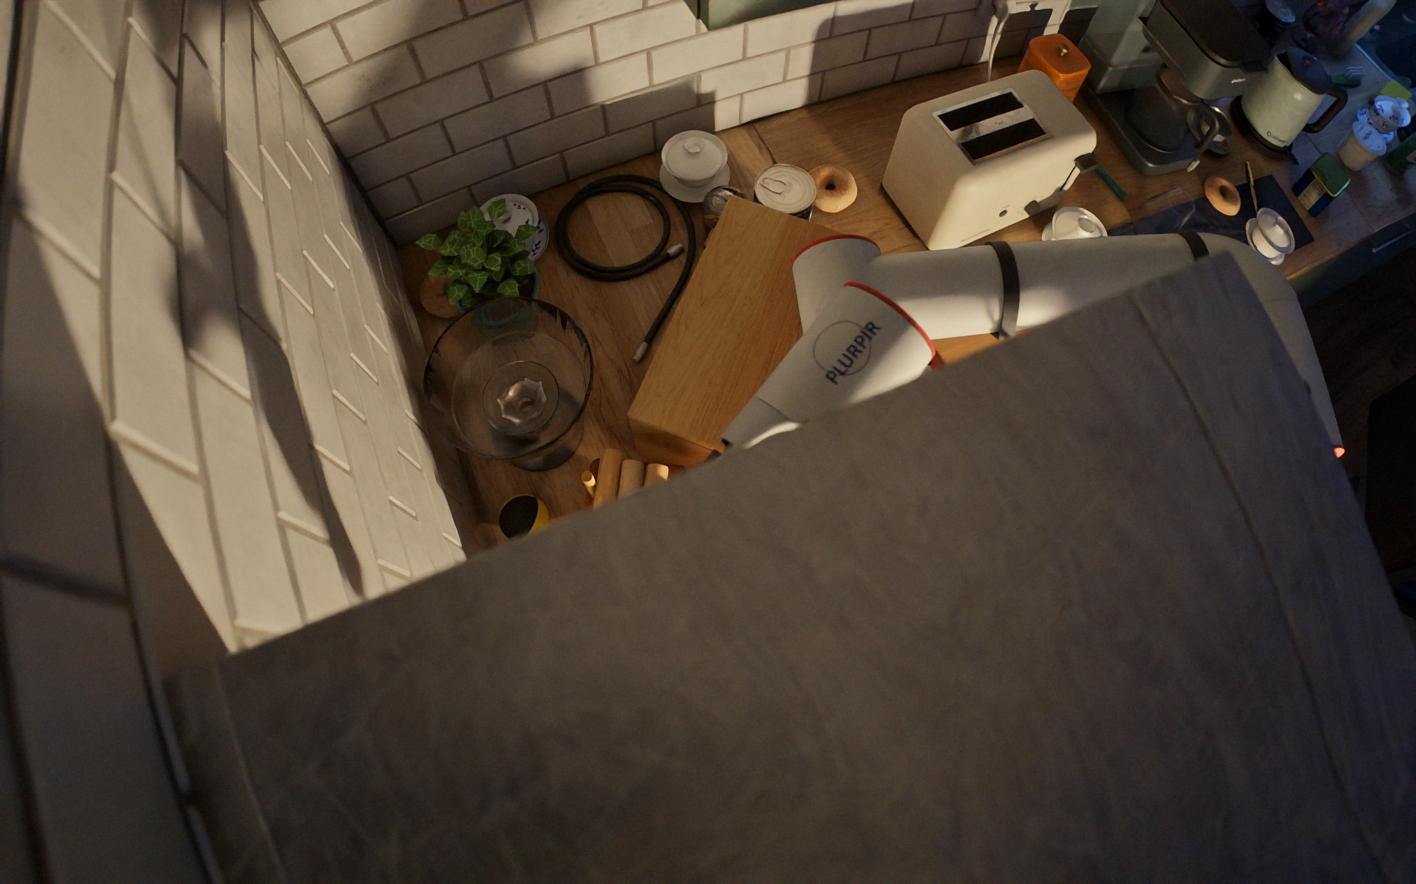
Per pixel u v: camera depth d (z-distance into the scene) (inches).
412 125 36.62
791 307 36.96
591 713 9.14
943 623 9.42
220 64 20.30
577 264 44.09
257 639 12.73
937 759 8.90
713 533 9.81
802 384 18.99
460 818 8.73
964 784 8.79
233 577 12.67
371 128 35.49
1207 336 10.66
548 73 37.33
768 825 8.70
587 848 8.63
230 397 15.25
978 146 39.40
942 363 42.26
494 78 36.12
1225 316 10.78
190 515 11.87
